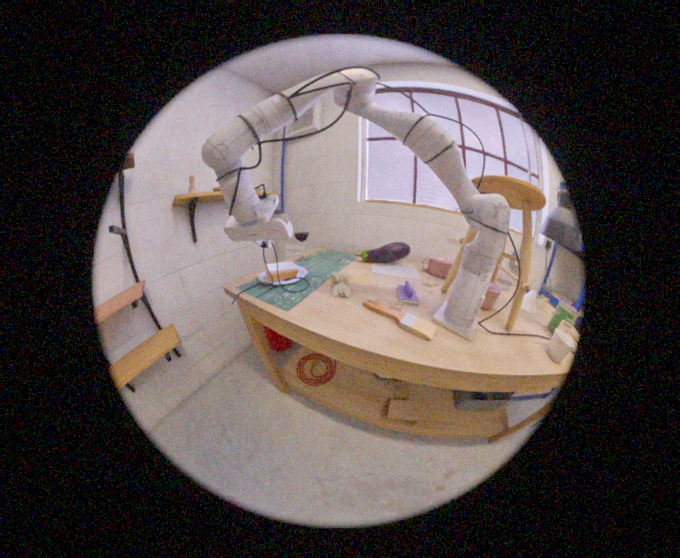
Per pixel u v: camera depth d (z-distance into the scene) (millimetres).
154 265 405
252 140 153
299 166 913
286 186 1027
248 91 394
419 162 672
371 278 591
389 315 357
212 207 674
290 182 999
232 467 252
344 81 109
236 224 301
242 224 312
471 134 404
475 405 452
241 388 783
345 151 749
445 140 149
